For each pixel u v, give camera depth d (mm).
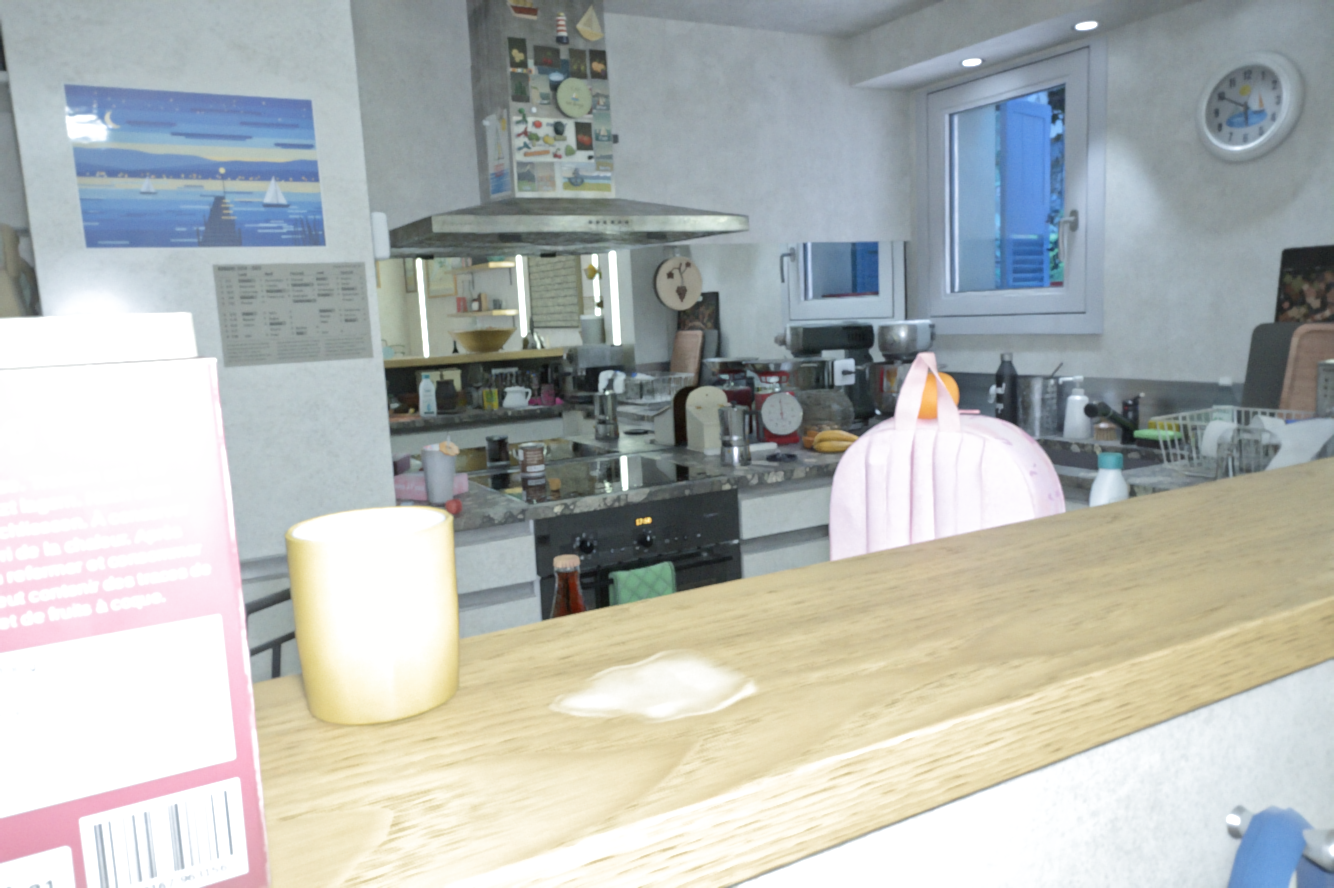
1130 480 2387
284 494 2144
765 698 495
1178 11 2763
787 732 455
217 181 2025
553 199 2687
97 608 313
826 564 739
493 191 2805
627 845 379
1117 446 2897
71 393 304
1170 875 597
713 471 2787
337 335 2167
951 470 1066
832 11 3162
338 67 2119
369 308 2195
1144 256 2923
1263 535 763
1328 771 675
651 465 2951
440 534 496
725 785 408
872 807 440
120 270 1957
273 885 353
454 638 511
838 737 447
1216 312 2757
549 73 2684
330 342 2161
